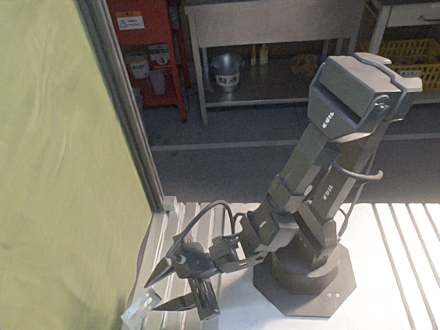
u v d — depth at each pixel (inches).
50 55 16.87
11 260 14.13
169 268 23.86
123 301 26.16
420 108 94.11
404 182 75.89
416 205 31.34
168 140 92.65
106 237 22.72
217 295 26.72
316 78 16.67
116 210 25.16
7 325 13.60
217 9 71.53
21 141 14.61
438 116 91.09
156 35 78.77
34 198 15.50
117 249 24.51
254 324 24.57
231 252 21.24
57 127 17.09
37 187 15.76
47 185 16.49
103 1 19.62
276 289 25.94
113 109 23.90
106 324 22.98
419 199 72.28
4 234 13.64
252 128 93.55
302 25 73.96
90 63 20.59
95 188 21.49
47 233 16.34
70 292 18.51
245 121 96.01
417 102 84.54
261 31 75.05
